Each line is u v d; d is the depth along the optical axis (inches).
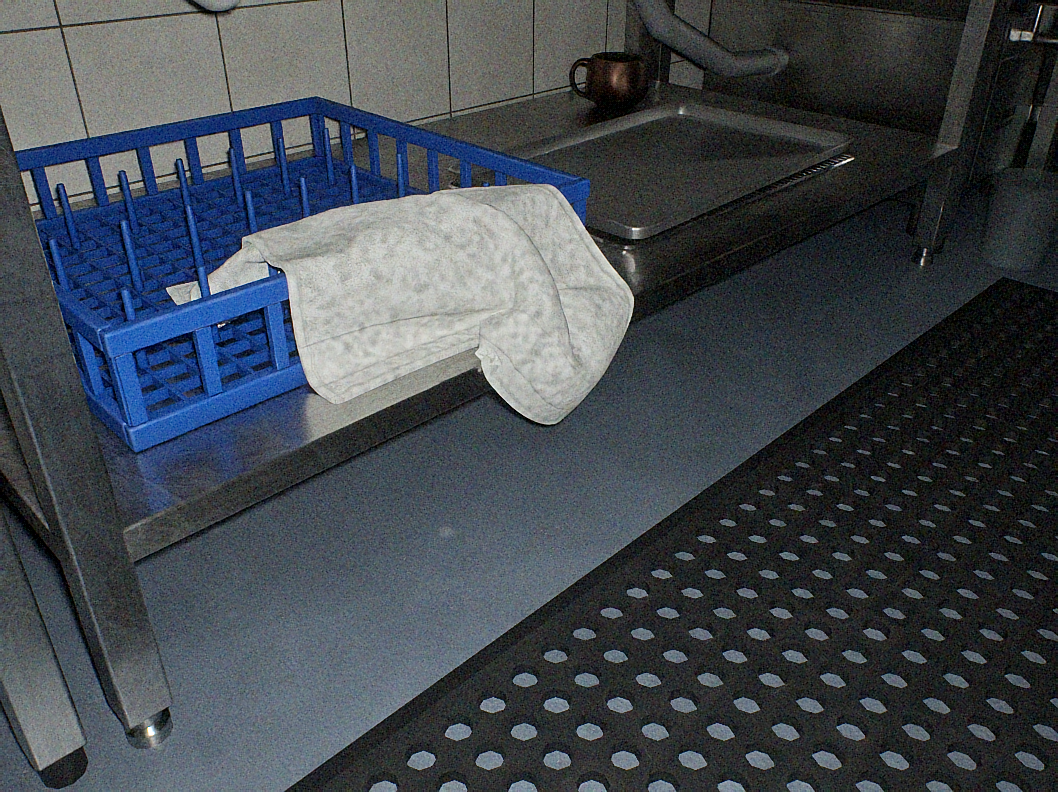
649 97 65.41
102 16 43.87
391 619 31.66
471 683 28.76
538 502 37.40
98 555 23.31
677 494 37.94
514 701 28.16
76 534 22.65
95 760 26.72
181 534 24.90
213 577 33.42
